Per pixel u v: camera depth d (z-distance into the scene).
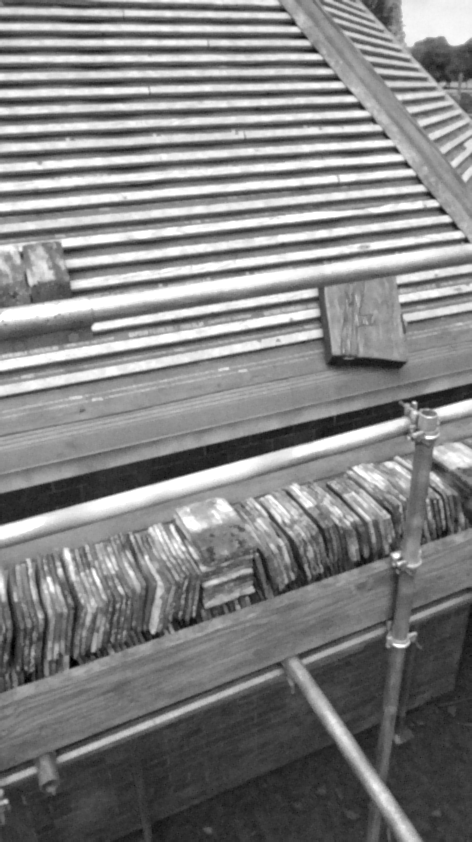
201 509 1.848
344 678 3.976
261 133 3.031
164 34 3.132
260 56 3.226
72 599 1.586
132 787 3.590
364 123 3.286
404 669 4.212
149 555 1.745
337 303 2.672
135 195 2.707
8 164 2.598
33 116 2.742
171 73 3.022
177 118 2.965
